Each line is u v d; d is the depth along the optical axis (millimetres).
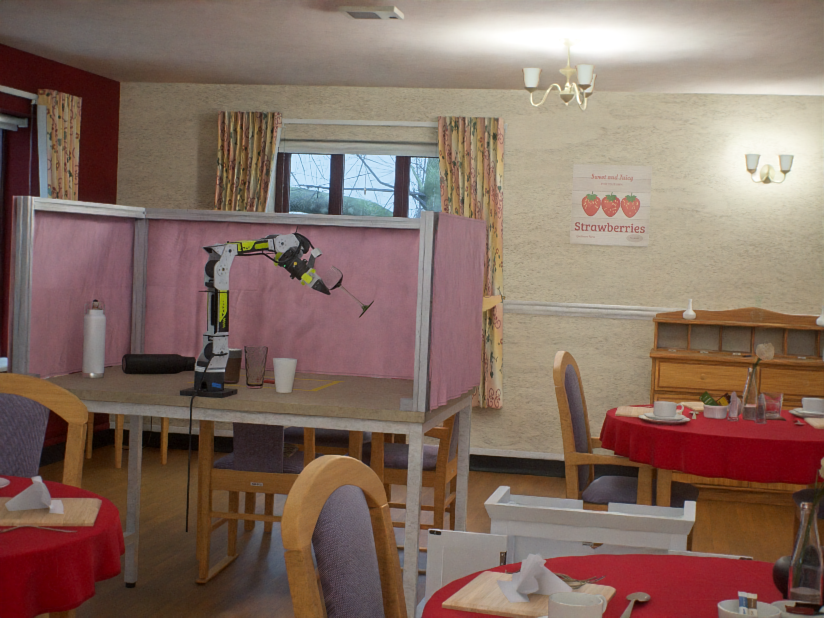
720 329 7910
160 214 5169
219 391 4216
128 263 5153
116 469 7878
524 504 4361
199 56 7384
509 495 4367
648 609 2310
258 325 5146
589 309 8209
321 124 8513
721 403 5219
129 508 5217
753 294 8036
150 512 6683
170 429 8767
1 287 7847
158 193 8739
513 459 8344
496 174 8158
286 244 4386
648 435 4854
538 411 8308
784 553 6363
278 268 5126
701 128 8061
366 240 5051
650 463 4858
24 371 4297
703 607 2340
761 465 4627
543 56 6837
